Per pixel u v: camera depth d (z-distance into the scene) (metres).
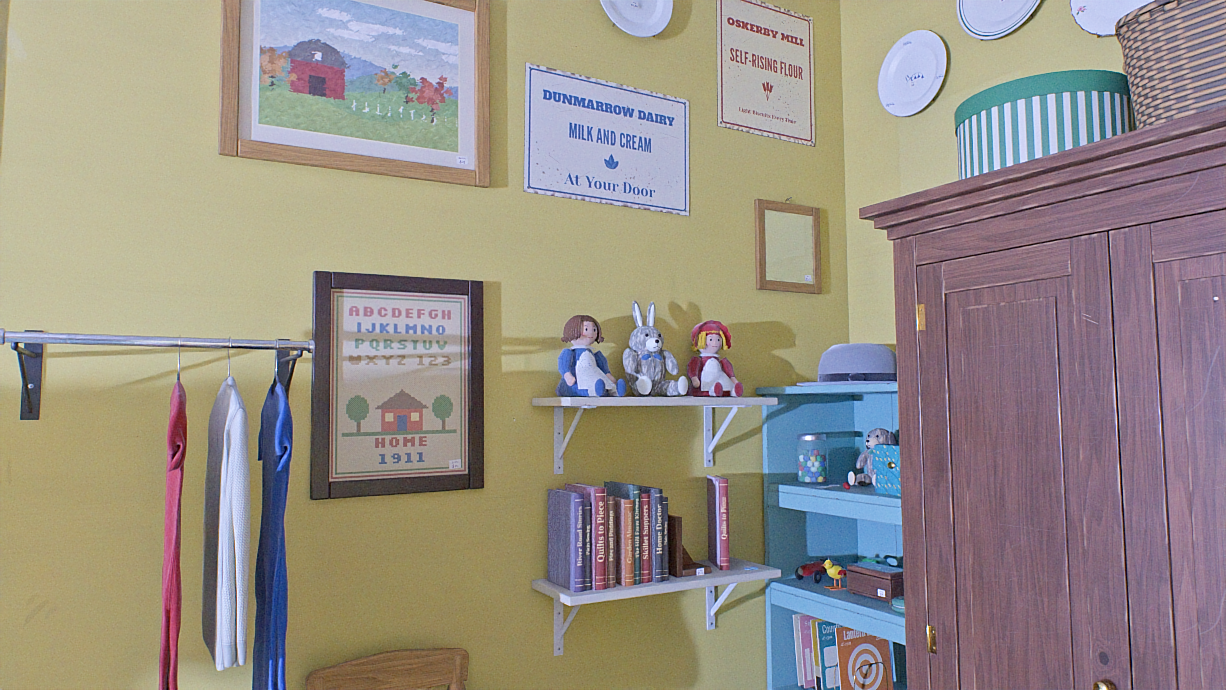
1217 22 1.215
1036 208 1.371
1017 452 1.387
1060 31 1.901
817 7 2.475
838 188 2.465
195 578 1.553
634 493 1.843
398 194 1.798
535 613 1.888
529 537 1.894
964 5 2.100
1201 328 1.151
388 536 1.736
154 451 1.534
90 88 1.524
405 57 1.819
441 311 1.819
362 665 1.611
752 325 2.264
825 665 2.084
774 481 2.220
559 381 1.960
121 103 1.548
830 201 2.445
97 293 1.507
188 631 1.541
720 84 2.265
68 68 1.509
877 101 2.379
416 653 1.665
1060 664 1.310
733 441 2.204
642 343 1.969
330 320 1.688
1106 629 1.247
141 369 1.533
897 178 2.305
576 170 2.021
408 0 1.832
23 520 1.429
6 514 1.418
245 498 1.249
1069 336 1.320
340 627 1.675
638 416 2.062
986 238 1.451
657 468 2.079
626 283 2.072
